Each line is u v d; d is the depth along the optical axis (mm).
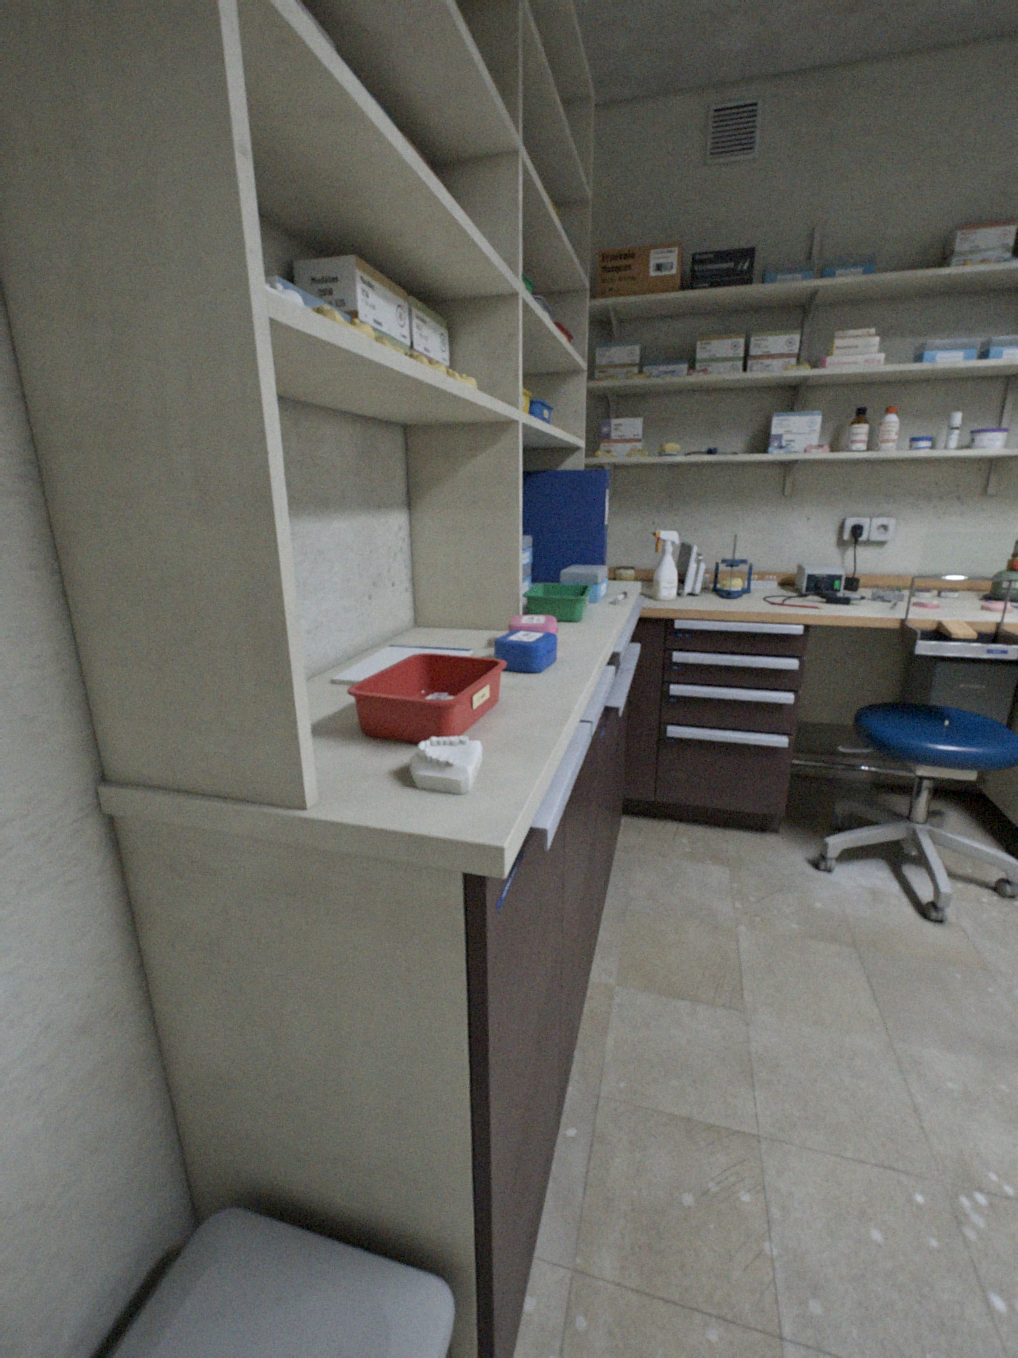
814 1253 982
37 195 444
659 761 2156
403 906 533
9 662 499
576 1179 1090
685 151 2150
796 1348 873
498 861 481
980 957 1598
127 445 481
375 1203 654
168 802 561
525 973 687
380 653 1019
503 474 1132
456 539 1190
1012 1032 1377
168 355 451
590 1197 1062
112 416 478
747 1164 1112
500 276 961
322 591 929
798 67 2001
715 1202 1053
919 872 1954
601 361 2297
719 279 2061
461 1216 623
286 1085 641
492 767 613
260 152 606
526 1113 754
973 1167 1104
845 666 2437
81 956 581
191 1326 575
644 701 2111
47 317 469
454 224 773
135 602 521
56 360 478
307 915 567
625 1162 1117
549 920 817
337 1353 556
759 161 2102
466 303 1069
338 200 707
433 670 827
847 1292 934
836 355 2053
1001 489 2169
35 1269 559
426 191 688
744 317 2237
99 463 493
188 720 541
